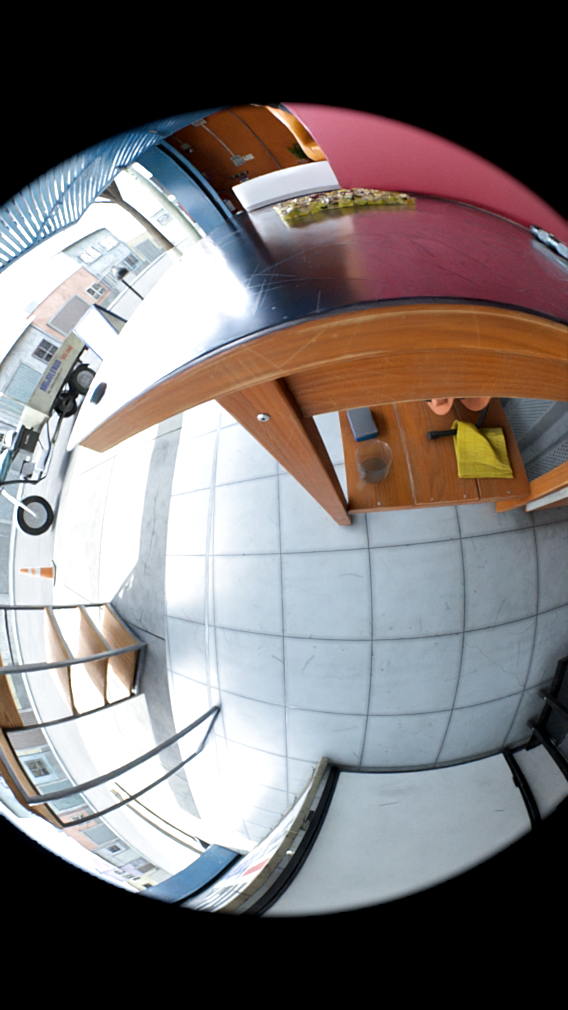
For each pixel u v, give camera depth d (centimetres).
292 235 5.2
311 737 60.3
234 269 5.7
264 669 74.3
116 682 108.6
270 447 20.0
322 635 69.5
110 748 106.0
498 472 39.5
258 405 13.9
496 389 10.4
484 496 41.0
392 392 13.4
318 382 13.2
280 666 72.4
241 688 75.9
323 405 15.6
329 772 49.5
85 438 7.9
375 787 36.1
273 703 69.6
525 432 42.3
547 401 28.4
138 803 77.0
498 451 39.5
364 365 11.3
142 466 129.7
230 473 98.3
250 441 97.6
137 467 132.2
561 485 23.5
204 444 109.2
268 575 81.8
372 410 56.5
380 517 70.3
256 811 52.5
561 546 39.1
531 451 43.8
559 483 24.1
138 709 96.6
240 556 88.0
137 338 7.4
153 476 122.1
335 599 70.7
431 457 48.1
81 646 91.0
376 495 52.2
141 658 98.1
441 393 12.5
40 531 190.8
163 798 73.2
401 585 63.3
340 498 40.3
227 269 6.0
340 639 66.9
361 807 27.7
